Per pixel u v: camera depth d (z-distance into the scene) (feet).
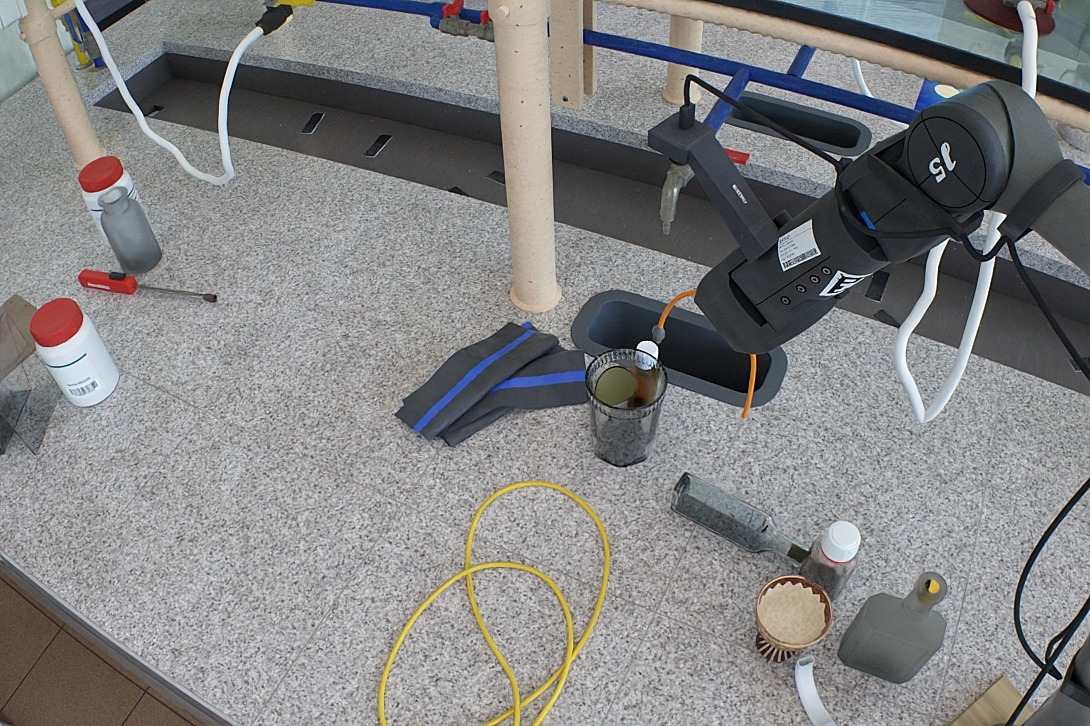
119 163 3.804
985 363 3.343
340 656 2.631
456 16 3.727
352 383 3.386
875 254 1.743
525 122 2.896
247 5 5.931
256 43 5.457
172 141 4.680
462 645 2.651
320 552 2.885
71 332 3.091
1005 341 3.858
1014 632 2.562
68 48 5.891
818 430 3.155
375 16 5.599
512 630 2.682
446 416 3.157
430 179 4.806
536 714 2.494
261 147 4.556
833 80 4.850
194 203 4.247
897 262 1.666
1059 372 3.717
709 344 3.563
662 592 2.751
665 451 3.120
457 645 2.652
